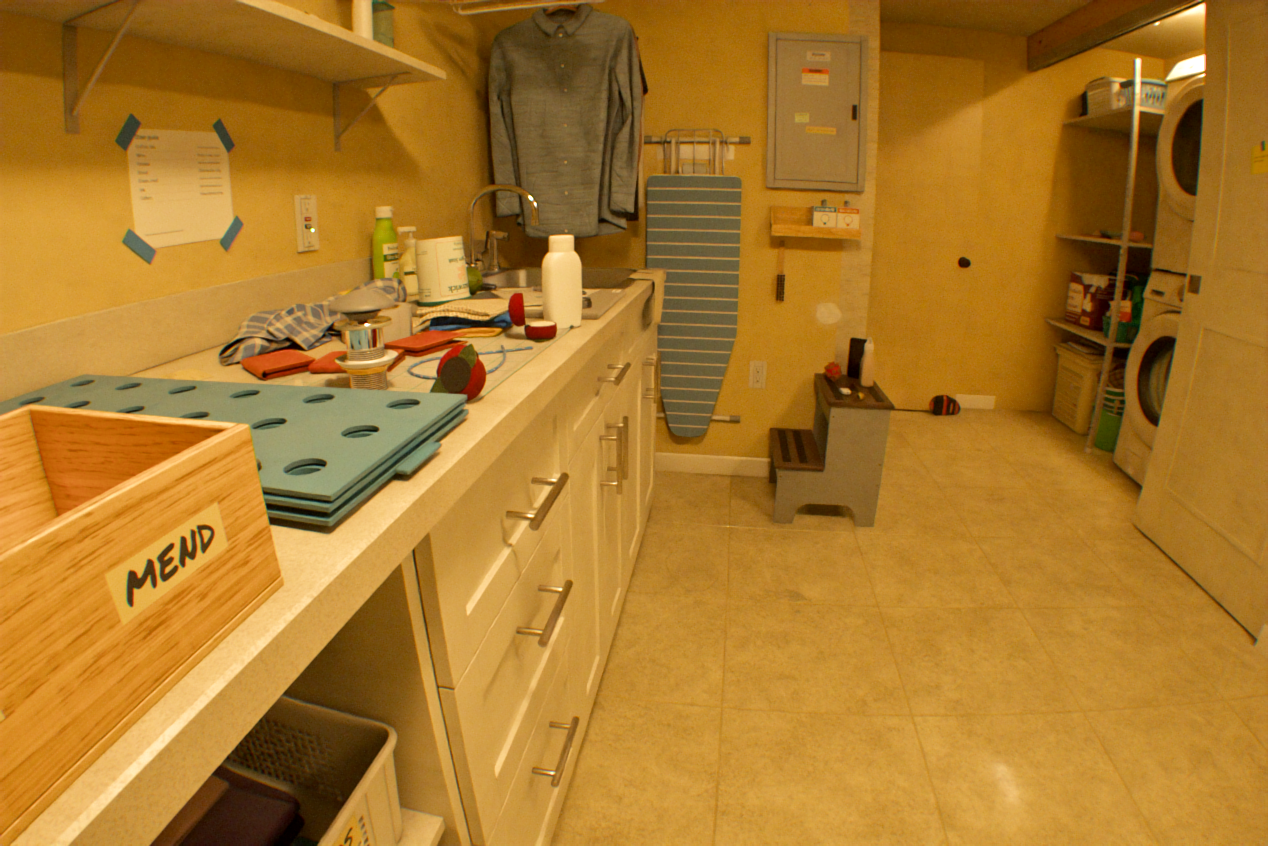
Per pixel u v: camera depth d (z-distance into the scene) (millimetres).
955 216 3172
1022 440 3038
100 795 168
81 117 638
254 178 1002
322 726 562
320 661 554
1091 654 1433
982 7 2593
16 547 161
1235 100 1459
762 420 2607
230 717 240
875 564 1969
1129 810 951
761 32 2165
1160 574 1753
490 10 1526
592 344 989
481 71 1954
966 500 2393
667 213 2352
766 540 2147
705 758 1233
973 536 2109
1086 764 1089
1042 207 3182
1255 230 1441
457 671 564
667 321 2473
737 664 1531
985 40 2974
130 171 734
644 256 2492
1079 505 2291
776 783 1158
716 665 1530
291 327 895
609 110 1865
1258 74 1336
